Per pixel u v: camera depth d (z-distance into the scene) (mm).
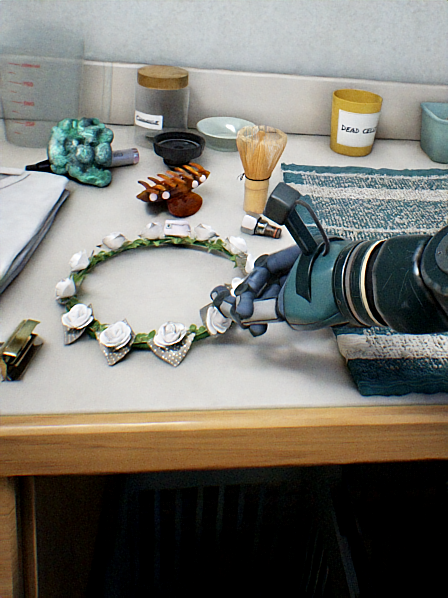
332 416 492
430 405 515
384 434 500
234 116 1057
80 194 792
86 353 529
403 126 1111
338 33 1059
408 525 1438
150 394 494
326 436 491
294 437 487
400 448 507
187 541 1345
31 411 466
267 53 1052
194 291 627
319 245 468
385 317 417
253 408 495
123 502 1014
